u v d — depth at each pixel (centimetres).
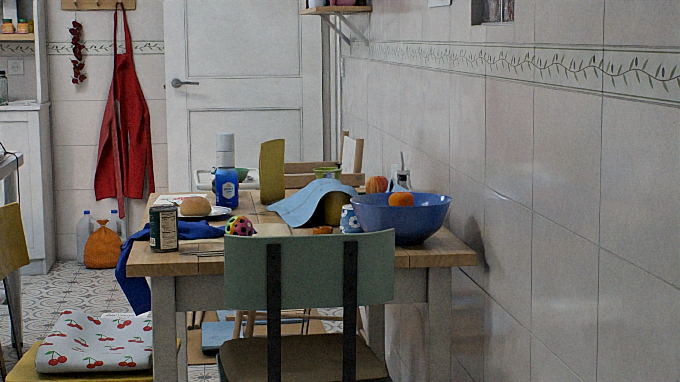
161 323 267.4
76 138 652.6
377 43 436.0
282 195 358.6
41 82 620.3
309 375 268.1
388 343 427.5
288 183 392.0
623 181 181.3
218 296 270.2
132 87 648.8
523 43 236.5
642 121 172.8
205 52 632.2
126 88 651.0
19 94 645.8
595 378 197.0
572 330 208.8
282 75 640.2
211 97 634.8
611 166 186.5
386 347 432.7
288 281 256.0
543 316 226.8
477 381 284.9
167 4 624.8
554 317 219.6
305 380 267.4
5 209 302.7
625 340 182.3
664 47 164.2
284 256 254.3
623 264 182.2
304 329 497.2
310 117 644.5
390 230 259.0
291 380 266.8
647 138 171.0
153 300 266.5
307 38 638.5
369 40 457.4
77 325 300.1
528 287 236.9
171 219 272.8
